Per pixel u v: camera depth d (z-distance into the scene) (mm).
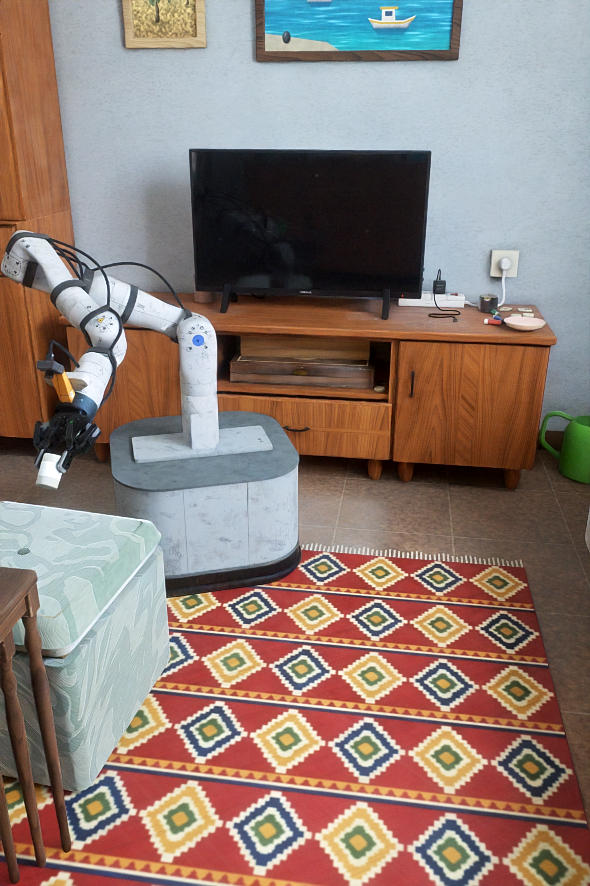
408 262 2290
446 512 2246
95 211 2589
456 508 2269
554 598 1839
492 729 1431
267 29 2286
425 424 2278
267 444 1925
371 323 2247
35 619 1015
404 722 1447
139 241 2607
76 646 1207
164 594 1512
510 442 2261
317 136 2390
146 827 1229
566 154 2305
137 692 1429
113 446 1934
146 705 1487
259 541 1831
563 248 2412
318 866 1165
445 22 2210
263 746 1390
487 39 2217
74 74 2425
